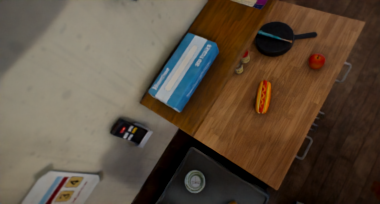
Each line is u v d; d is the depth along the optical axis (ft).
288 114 3.219
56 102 1.644
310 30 3.569
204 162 3.544
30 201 1.808
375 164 4.961
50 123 1.676
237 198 3.221
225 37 2.338
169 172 3.842
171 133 3.296
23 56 1.348
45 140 1.703
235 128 3.378
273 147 3.124
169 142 3.368
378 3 6.208
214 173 3.439
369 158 5.032
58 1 1.373
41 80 1.492
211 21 2.468
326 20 3.547
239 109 3.464
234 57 2.223
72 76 1.658
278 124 3.212
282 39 3.509
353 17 6.282
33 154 1.673
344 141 5.296
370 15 6.158
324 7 6.655
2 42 1.238
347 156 5.170
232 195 3.255
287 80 3.397
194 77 2.097
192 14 2.493
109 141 2.286
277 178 2.974
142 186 3.259
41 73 1.473
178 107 2.093
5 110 1.395
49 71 1.509
